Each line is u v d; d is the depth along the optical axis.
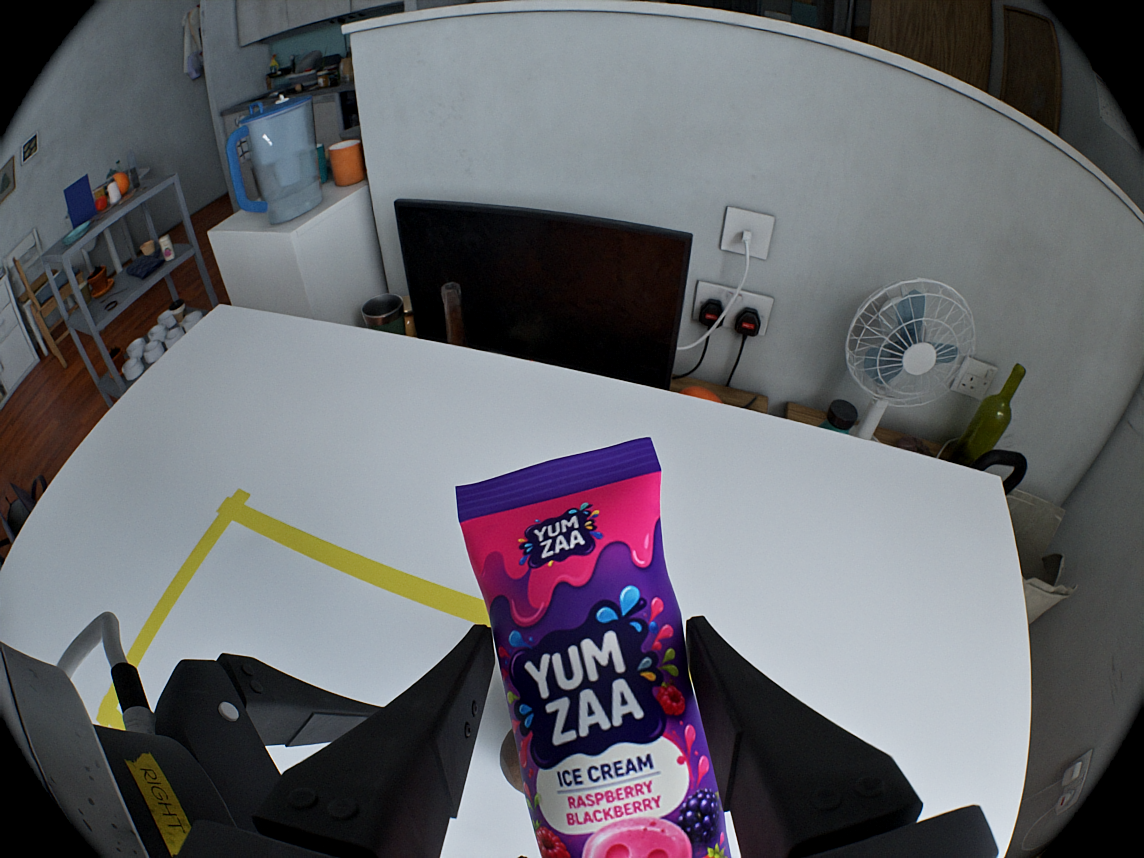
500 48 0.750
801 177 0.751
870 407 0.837
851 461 0.460
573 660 0.109
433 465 0.456
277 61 2.912
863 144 0.668
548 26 0.701
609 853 0.084
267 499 0.422
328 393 0.523
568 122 0.821
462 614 0.357
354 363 0.558
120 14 1.584
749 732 0.071
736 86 0.685
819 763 0.058
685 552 0.395
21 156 1.408
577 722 0.100
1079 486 0.850
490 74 0.791
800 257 0.850
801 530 0.407
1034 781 0.570
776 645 0.337
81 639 0.091
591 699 0.103
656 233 0.787
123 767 0.050
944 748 0.258
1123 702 0.361
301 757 0.270
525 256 0.895
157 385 0.539
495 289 0.966
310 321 0.622
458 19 0.723
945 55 1.349
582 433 0.484
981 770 0.235
